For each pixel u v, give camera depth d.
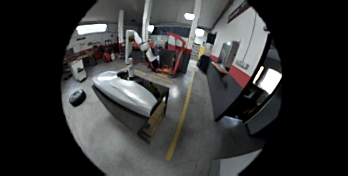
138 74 2.707
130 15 3.678
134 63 3.530
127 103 0.499
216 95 1.762
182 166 0.601
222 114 1.178
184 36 3.603
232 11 1.044
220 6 1.507
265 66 1.626
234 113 1.568
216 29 3.201
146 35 3.110
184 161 0.672
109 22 3.772
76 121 0.533
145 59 3.611
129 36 0.585
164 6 2.704
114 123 0.966
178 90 2.205
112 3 1.386
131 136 0.883
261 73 1.932
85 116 0.757
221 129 1.164
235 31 1.108
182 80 2.814
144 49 0.597
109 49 3.864
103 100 0.545
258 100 1.898
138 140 0.861
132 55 4.145
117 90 0.552
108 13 2.235
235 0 0.657
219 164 0.450
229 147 0.780
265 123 0.545
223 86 1.505
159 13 3.802
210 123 1.308
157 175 0.451
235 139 0.897
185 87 2.411
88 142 0.429
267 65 1.478
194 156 0.739
